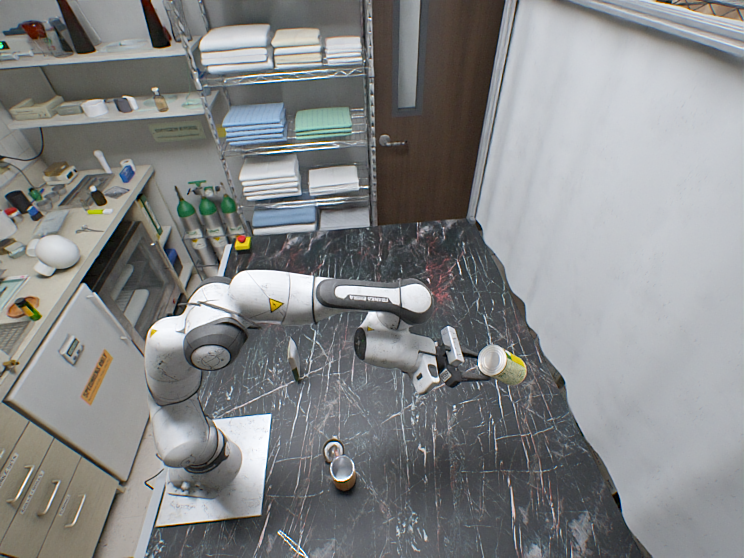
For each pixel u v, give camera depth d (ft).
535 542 3.235
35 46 5.501
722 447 2.365
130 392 6.128
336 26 6.199
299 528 3.373
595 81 3.322
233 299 2.356
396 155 7.377
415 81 6.912
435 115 6.897
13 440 4.016
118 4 5.723
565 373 4.295
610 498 3.452
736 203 2.165
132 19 5.868
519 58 4.583
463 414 4.076
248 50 5.201
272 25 6.103
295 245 6.307
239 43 5.120
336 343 4.819
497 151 5.528
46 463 4.402
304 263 5.966
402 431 3.968
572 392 4.043
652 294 2.824
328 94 6.923
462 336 4.821
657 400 2.928
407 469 3.695
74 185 6.958
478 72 6.447
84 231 5.865
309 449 3.870
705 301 2.419
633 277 3.060
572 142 3.728
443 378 2.879
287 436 3.976
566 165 3.875
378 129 6.986
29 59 5.374
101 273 6.038
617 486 3.493
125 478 5.812
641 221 2.950
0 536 3.783
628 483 3.332
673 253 2.611
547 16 3.920
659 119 2.645
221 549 3.283
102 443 5.371
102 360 5.525
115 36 5.998
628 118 2.957
